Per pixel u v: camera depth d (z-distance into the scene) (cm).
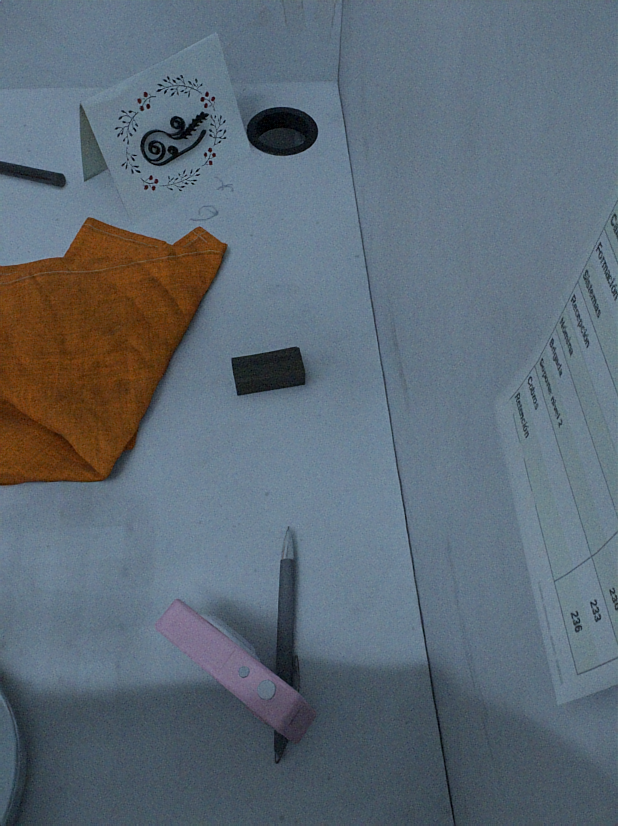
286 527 50.7
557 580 23.0
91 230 63.7
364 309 60.6
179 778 42.7
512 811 31.1
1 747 41.3
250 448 53.8
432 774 43.1
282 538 50.3
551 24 22.5
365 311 60.5
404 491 51.4
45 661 45.9
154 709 44.6
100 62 72.2
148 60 72.4
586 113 20.5
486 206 29.6
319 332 59.3
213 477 52.5
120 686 45.2
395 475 52.9
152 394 55.0
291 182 68.0
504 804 32.2
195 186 67.4
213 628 41.0
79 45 70.7
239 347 58.4
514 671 29.5
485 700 34.1
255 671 39.4
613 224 19.1
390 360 54.0
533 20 23.9
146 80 60.1
